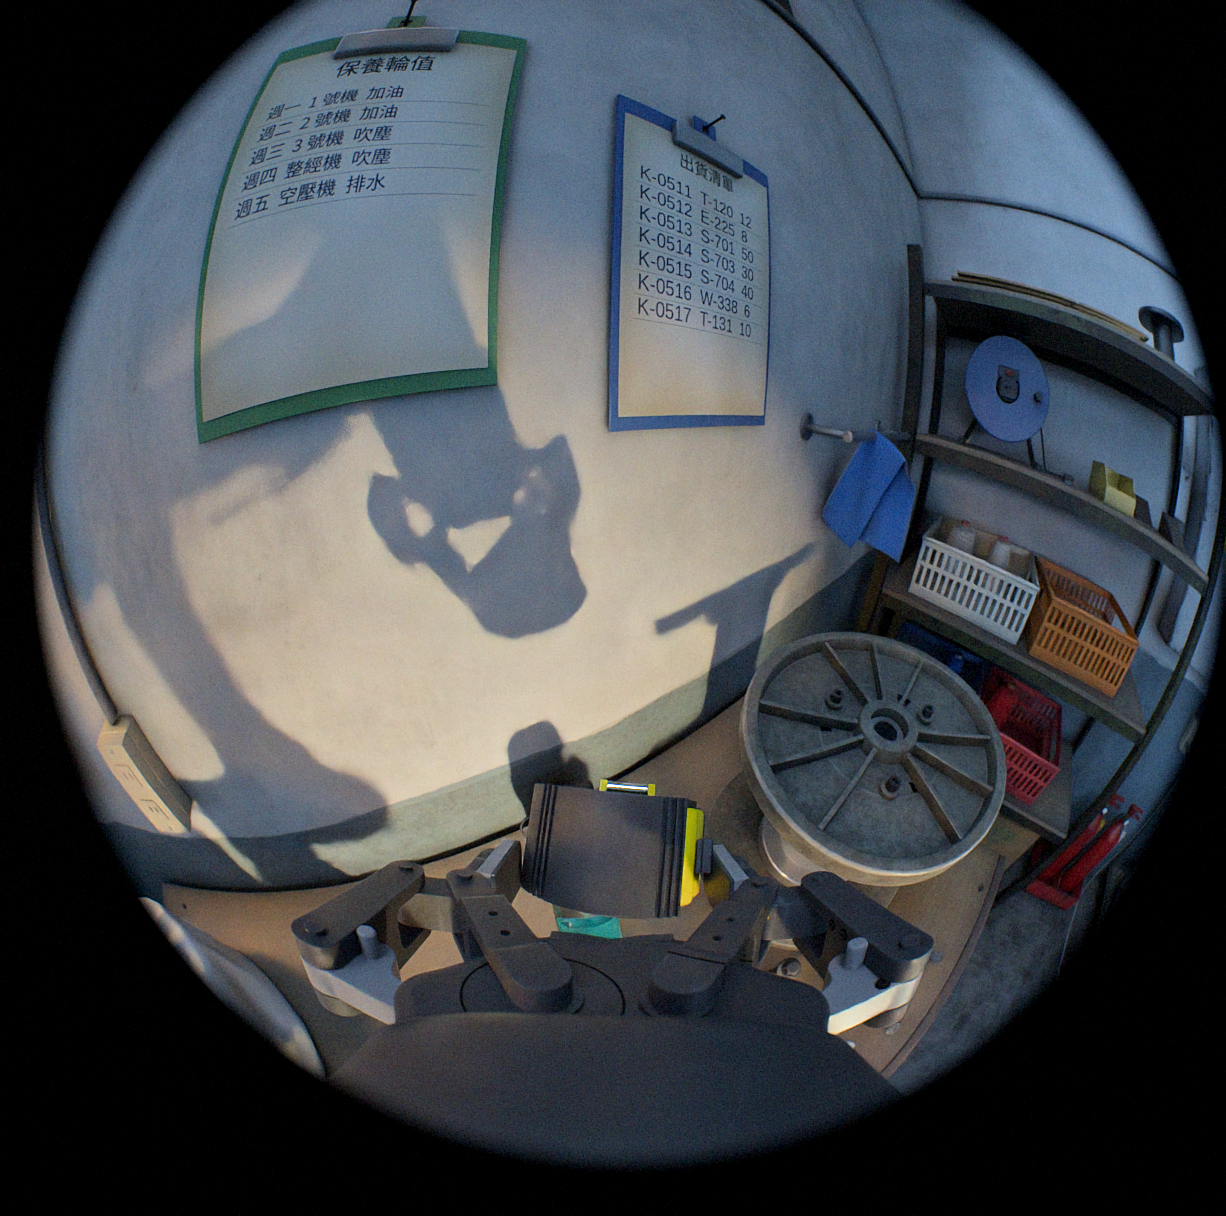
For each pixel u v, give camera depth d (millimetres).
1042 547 656
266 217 95
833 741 275
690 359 330
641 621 413
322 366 162
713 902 95
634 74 191
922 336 606
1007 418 555
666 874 96
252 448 151
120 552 72
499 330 234
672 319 304
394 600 244
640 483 353
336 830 239
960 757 219
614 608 382
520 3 95
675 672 487
